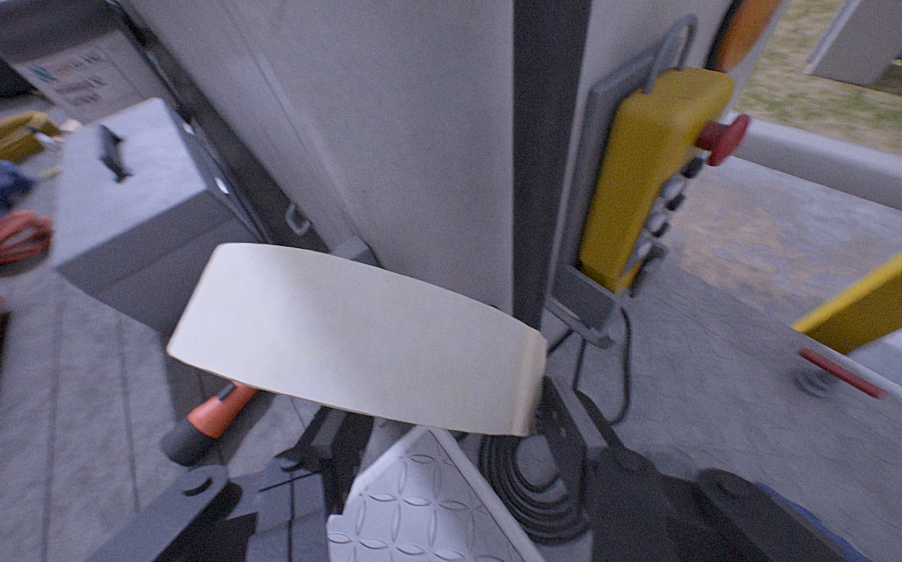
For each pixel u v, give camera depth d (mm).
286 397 436
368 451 382
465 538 288
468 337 83
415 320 78
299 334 72
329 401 69
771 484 442
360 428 104
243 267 83
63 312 613
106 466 421
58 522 389
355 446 99
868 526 404
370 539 298
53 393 502
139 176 499
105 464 423
